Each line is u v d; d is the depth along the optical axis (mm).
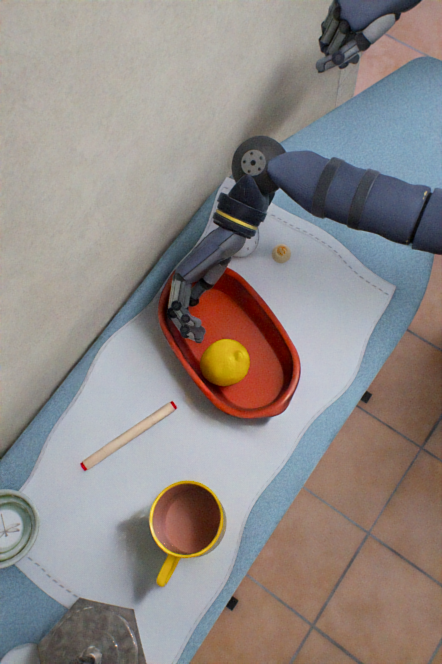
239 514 961
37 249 817
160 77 839
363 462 1839
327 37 967
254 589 1763
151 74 819
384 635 1720
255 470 977
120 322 1052
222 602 933
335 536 1789
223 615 1750
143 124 865
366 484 1822
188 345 1030
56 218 815
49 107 695
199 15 840
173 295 932
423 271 1051
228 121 1077
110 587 943
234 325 1037
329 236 1075
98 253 952
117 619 844
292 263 1065
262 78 1099
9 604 945
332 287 1050
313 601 1749
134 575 945
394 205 848
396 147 1114
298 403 1001
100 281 1005
